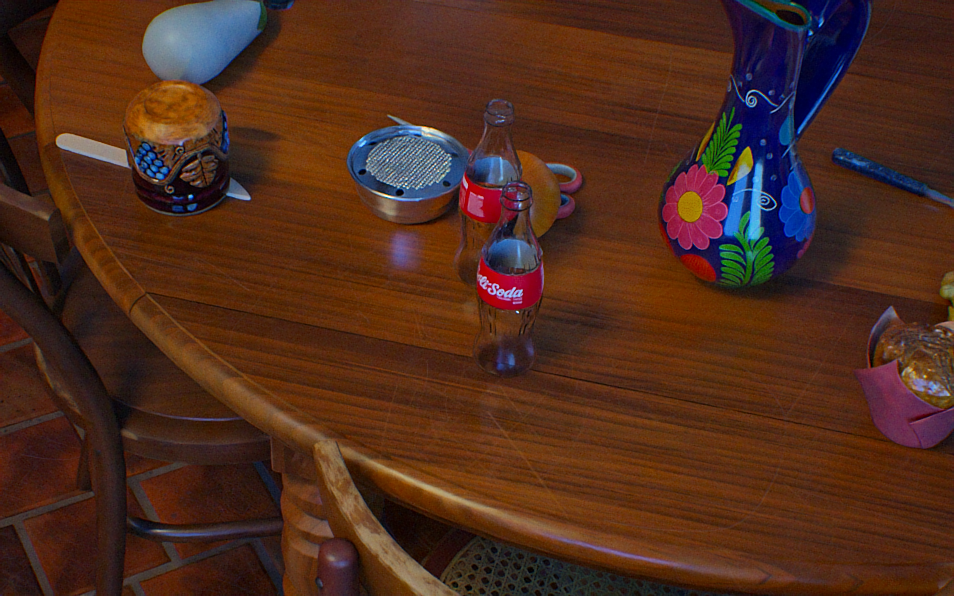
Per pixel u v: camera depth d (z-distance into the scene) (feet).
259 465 7.703
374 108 5.397
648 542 4.140
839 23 4.494
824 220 5.053
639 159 5.244
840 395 4.517
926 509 4.232
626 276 4.842
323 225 4.967
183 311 4.679
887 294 4.819
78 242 4.944
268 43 5.646
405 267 4.841
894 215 5.081
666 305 4.757
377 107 5.401
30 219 4.870
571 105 5.441
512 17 5.805
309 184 5.105
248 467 7.672
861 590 4.093
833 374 4.575
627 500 4.224
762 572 4.097
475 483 4.250
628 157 5.250
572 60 5.627
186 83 4.891
